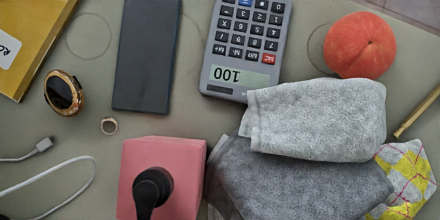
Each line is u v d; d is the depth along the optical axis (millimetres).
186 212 349
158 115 481
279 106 429
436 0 1251
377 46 408
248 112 465
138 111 473
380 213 416
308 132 401
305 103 418
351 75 427
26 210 477
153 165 347
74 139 480
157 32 475
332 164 414
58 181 478
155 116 481
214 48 464
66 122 481
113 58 484
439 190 476
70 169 479
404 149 446
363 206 398
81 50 484
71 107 441
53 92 435
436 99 480
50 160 479
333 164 415
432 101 469
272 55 464
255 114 436
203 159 412
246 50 466
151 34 475
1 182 478
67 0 477
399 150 445
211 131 480
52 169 357
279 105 429
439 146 478
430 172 463
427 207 475
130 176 349
